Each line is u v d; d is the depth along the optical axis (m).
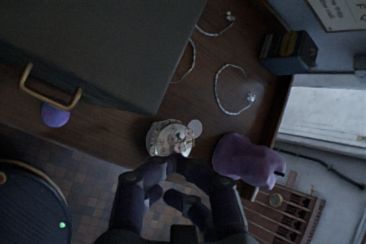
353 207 1.214
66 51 0.144
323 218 1.328
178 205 0.255
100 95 0.189
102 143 0.341
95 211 1.309
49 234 0.928
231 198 0.184
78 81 0.163
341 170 1.354
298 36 0.438
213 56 0.436
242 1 0.462
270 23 0.508
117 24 0.161
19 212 0.848
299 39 0.434
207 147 0.454
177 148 0.337
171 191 0.266
